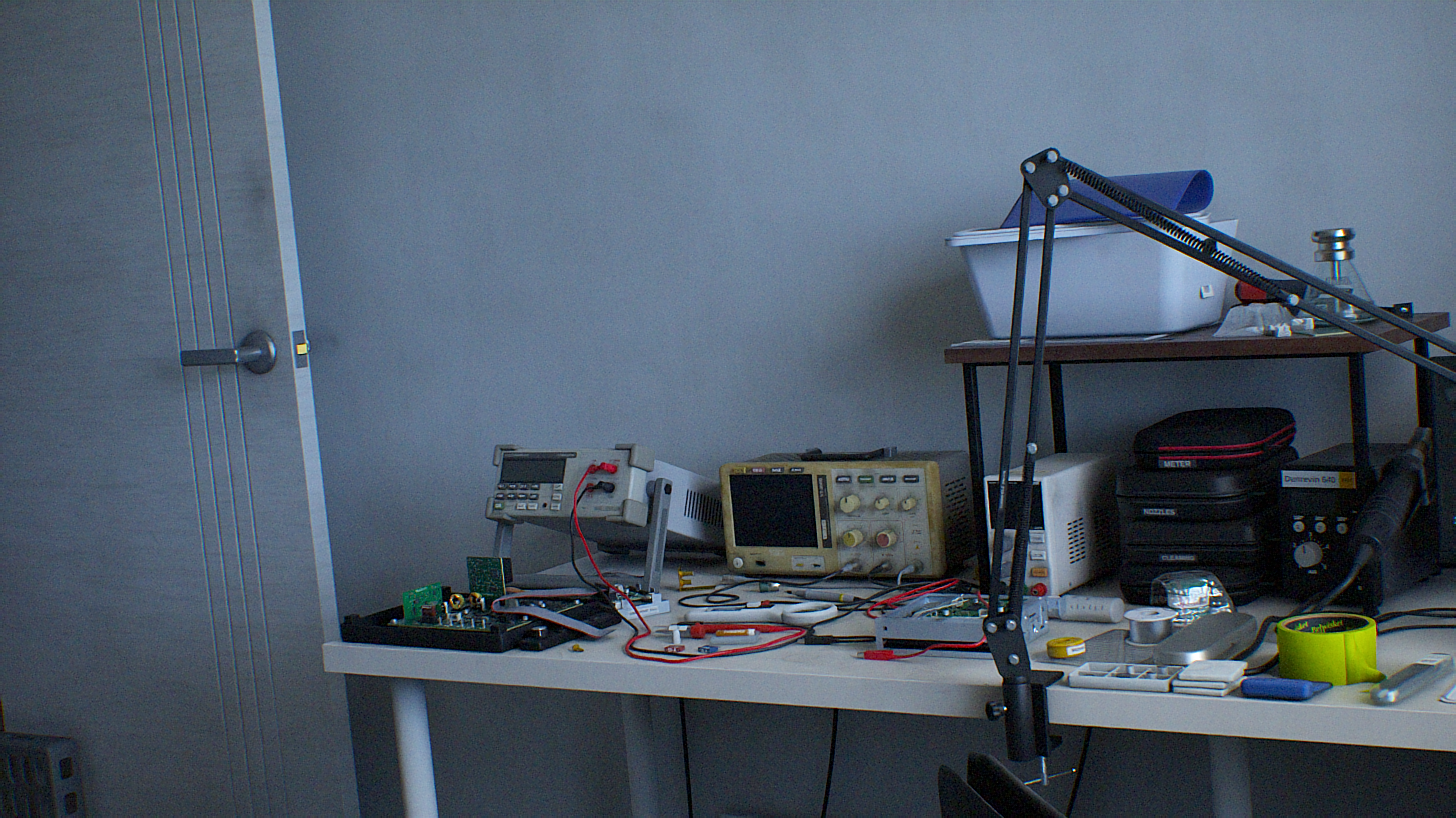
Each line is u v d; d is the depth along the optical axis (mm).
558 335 2903
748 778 2828
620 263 2826
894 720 2686
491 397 2987
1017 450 2533
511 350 2954
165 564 3238
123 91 3140
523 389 2952
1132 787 2511
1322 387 2313
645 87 2762
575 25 2812
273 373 3047
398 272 3052
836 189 2622
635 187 2794
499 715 3065
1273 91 2297
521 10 2859
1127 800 2517
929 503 2373
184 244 3114
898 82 2553
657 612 2363
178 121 3083
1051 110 2446
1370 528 1893
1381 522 1901
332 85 3073
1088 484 2287
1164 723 1799
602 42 2791
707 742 2859
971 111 2504
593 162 2827
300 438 3035
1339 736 1714
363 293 3097
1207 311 2228
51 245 3282
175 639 3250
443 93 2957
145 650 3294
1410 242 2237
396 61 2997
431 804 2396
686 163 2743
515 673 2206
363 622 2394
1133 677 1844
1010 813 1203
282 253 3007
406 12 2974
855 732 2722
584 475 2491
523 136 2888
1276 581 2190
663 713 2894
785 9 2627
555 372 2915
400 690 2374
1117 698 1821
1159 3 2355
